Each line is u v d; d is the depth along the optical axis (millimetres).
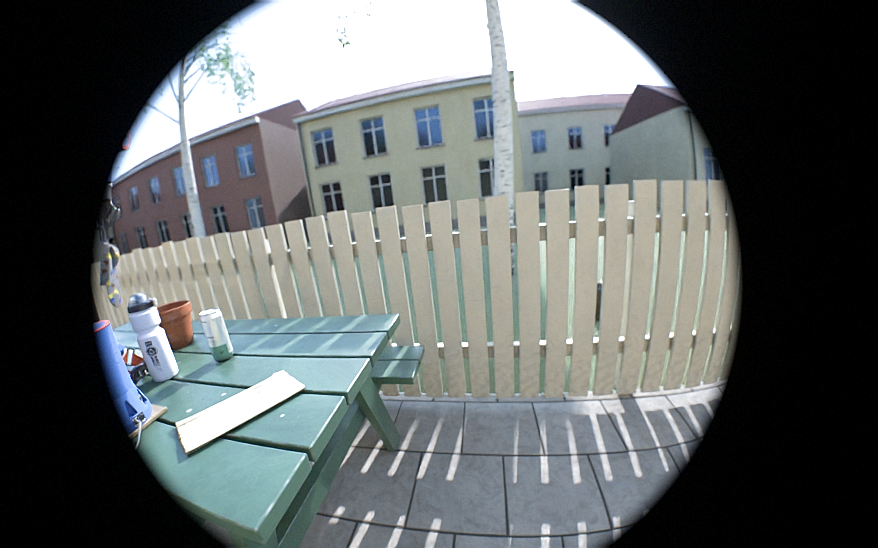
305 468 404
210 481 359
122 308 1911
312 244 1417
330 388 580
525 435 1249
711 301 1110
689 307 1142
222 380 648
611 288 1197
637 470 948
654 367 1251
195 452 417
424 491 1044
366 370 662
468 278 1311
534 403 1450
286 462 397
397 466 1177
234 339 902
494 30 2989
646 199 1068
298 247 1437
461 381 1472
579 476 995
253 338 894
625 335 1247
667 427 1105
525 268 1248
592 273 1196
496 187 3571
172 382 652
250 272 1541
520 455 1149
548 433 1237
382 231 1328
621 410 1281
